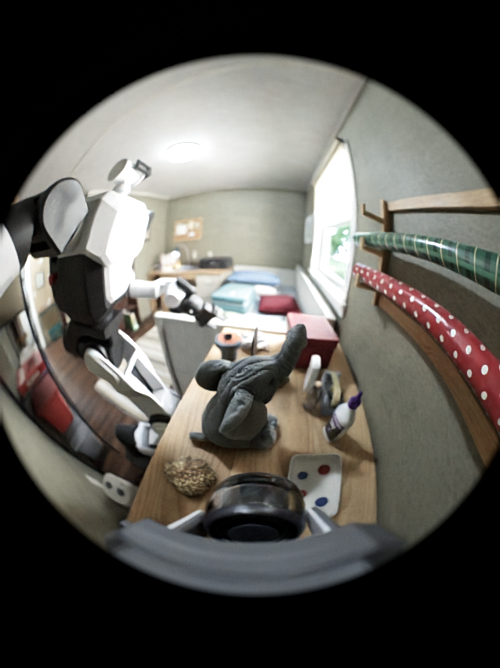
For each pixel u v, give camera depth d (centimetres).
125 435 53.1
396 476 11.7
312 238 171.0
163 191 173.5
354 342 62.2
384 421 29.2
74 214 6.3
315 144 59.9
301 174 136.7
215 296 151.1
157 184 135.2
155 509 9.8
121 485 16.2
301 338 29.8
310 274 172.8
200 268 238.6
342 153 39.4
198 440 32.7
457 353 7.0
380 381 38.0
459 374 7.8
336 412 32.5
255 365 28.2
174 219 240.3
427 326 15.1
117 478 18.0
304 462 28.2
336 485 19.9
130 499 12.9
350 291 70.6
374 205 37.3
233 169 136.3
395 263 33.6
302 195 200.6
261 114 28.1
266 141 68.3
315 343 54.9
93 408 80.1
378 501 9.8
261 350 69.5
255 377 26.8
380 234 27.9
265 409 28.1
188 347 100.2
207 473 22.8
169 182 143.0
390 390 31.7
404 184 15.1
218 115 26.2
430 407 14.0
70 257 12.7
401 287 23.0
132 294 54.9
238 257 263.6
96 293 21.8
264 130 50.0
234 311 154.0
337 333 84.2
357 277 41.9
